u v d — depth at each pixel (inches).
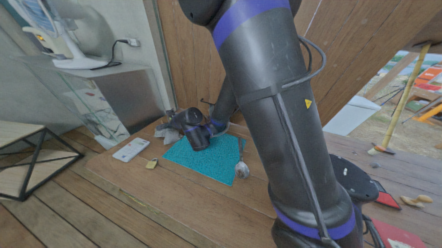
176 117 22.54
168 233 39.30
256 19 5.54
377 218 18.97
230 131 34.08
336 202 7.83
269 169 8.75
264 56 5.89
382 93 234.89
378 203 20.93
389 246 15.91
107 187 48.98
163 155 24.91
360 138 96.29
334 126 87.35
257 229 16.43
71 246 35.02
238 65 6.70
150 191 19.12
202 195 19.36
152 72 30.87
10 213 39.72
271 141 7.38
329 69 20.50
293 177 7.53
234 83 7.69
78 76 20.38
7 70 49.59
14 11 40.41
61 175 51.18
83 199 44.82
